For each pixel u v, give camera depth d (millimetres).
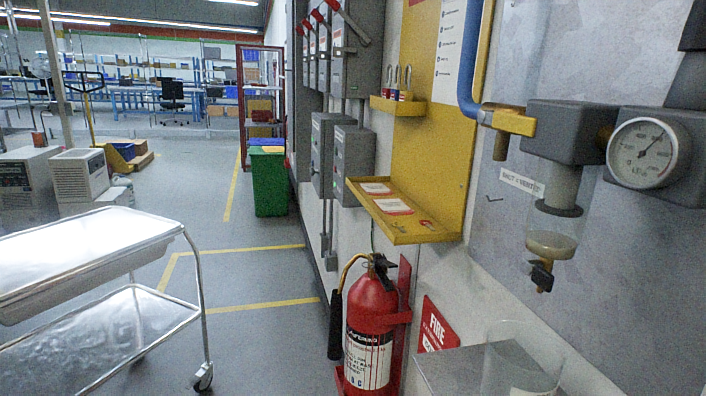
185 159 5493
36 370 1190
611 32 366
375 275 897
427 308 801
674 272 317
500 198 538
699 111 213
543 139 325
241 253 2796
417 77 813
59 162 2952
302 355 1824
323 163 1354
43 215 2992
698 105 221
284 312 2141
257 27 16337
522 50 489
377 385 946
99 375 1184
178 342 1868
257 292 2319
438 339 755
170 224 1376
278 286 2395
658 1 322
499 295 565
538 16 459
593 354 399
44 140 3206
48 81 10047
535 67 467
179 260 2651
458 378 458
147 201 3749
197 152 5975
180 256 2707
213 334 1936
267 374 1700
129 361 1234
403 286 944
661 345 330
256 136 5894
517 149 505
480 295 615
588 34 391
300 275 2537
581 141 296
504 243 540
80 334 1356
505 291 551
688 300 308
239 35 16252
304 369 1739
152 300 1571
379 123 1099
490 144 564
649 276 338
